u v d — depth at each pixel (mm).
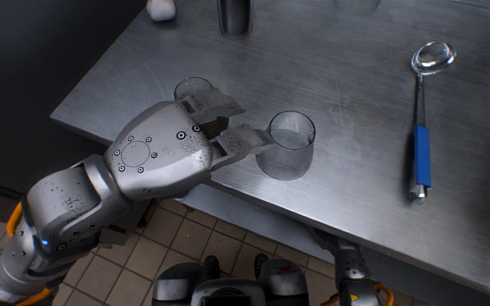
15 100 459
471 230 342
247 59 479
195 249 1176
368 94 443
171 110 226
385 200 360
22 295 236
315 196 363
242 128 246
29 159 524
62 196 187
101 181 192
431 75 461
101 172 195
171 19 531
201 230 1213
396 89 447
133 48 494
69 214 183
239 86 451
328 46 494
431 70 456
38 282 225
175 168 203
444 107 430
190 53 487
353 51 488
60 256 204
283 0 557
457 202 358
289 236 960
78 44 539
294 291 478
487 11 538
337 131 410
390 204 358
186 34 510
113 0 584
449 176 375
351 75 462
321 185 370
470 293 875
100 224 201
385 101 436
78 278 1123
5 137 465
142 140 212
